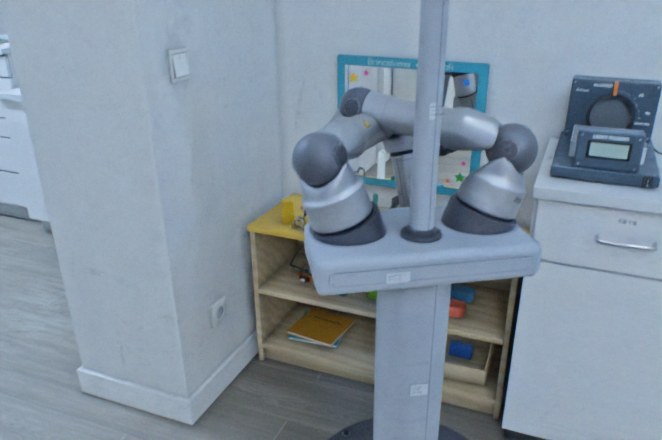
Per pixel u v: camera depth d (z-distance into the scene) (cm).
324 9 195.9
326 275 118.9
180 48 157.7
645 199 138.0
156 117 154.4
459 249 124.0
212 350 199.1
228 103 184.5
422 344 136.2
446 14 109.8
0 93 288.9
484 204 129.3
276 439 186.8
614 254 146.1
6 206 344.0
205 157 177.6
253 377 214.3
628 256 145.0
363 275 120.4
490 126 128.8
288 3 199.5
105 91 153.4
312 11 197.6
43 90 160.8
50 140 167.1
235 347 213.5
